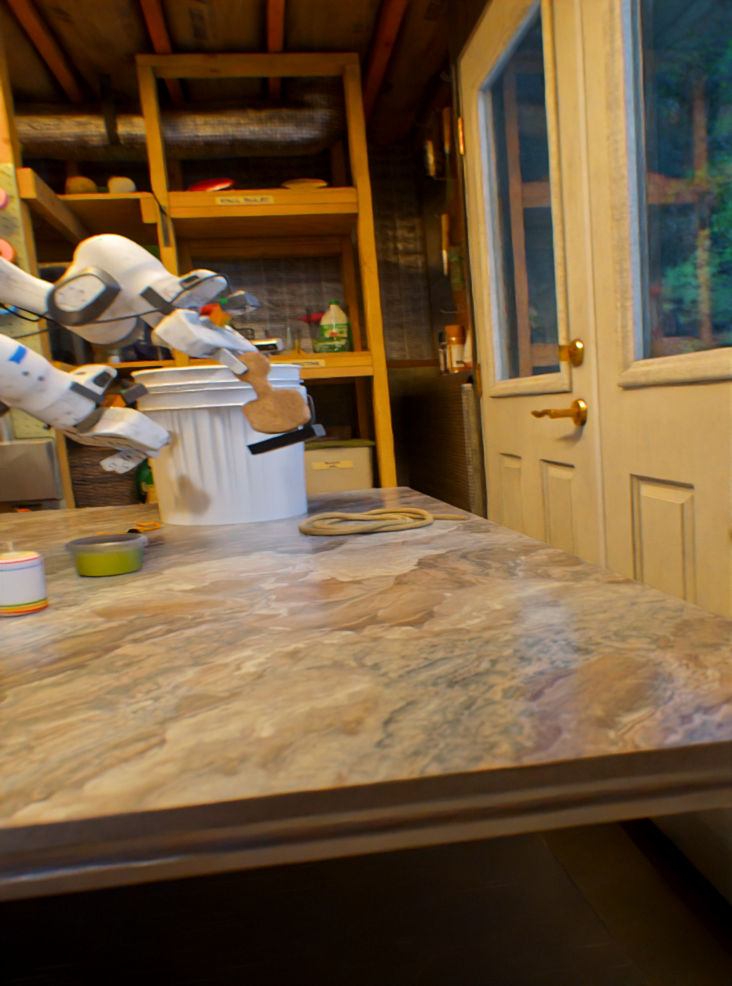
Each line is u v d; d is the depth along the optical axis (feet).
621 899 4.100
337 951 2.910
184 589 3.027
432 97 9.208
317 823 1.411
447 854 3.500
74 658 2.207
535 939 2.917
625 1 3.877
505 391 6.329
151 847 1.403
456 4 6.513
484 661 1.994
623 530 4.526
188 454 4.730
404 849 3.558
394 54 8.069
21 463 6.850
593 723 1.578
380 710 1.706
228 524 4.797
